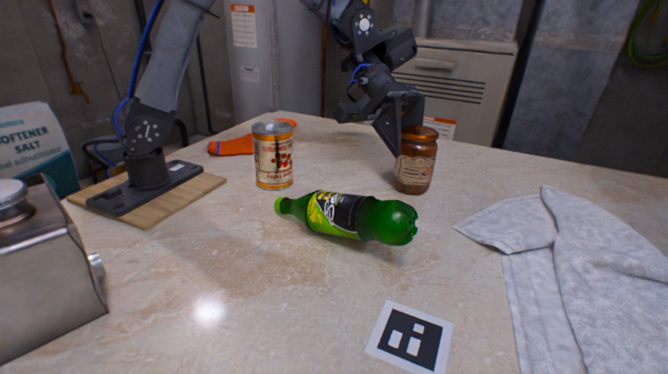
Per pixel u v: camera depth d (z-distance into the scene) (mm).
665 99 1664
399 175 615
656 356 338
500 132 1725
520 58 1660
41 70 1926
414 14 1334
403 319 380
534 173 738
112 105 2340
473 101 1276
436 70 1284
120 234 492
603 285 424
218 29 2549
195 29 497
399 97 605
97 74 2204
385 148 829
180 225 517
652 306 395
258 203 582
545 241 491
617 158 1848
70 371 312
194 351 335
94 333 348
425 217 566
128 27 2314
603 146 1852
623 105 1741
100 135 2313
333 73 2318
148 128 518
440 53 1254
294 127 938
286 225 529
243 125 934
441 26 1403
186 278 421
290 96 1940
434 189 654
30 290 307
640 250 455
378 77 609
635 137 1776
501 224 539
